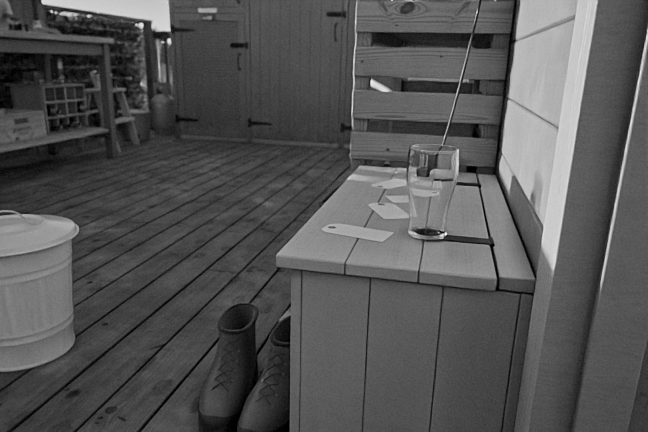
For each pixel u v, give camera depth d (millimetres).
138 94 6261
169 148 4562
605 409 613
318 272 829
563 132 611
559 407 638
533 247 828
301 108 4769
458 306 791
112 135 3995
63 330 1368
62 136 3558
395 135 1566
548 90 824
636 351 587
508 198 1194
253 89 4824
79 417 1141
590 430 624
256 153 4431
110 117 3952
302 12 4544
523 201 970
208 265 1996
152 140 4976
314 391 889
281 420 1058
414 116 1539
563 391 631
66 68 5215
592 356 600
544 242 662
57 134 3641
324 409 894
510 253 857
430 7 1452
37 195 2928
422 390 842
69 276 1374
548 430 649
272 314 1625
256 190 3171
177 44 4874
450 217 1052
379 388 859
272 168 3832
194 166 3829
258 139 4964
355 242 895
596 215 570
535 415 648
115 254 2085
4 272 1216
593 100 541
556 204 613
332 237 913
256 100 4845
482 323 789
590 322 602
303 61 4653
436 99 1512
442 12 1448
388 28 1491
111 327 1522
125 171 3600
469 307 787
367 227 974
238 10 4665
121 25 5835
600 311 584
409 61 1501
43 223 1322
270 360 1120
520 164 1052
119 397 1211
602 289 578
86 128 3969
